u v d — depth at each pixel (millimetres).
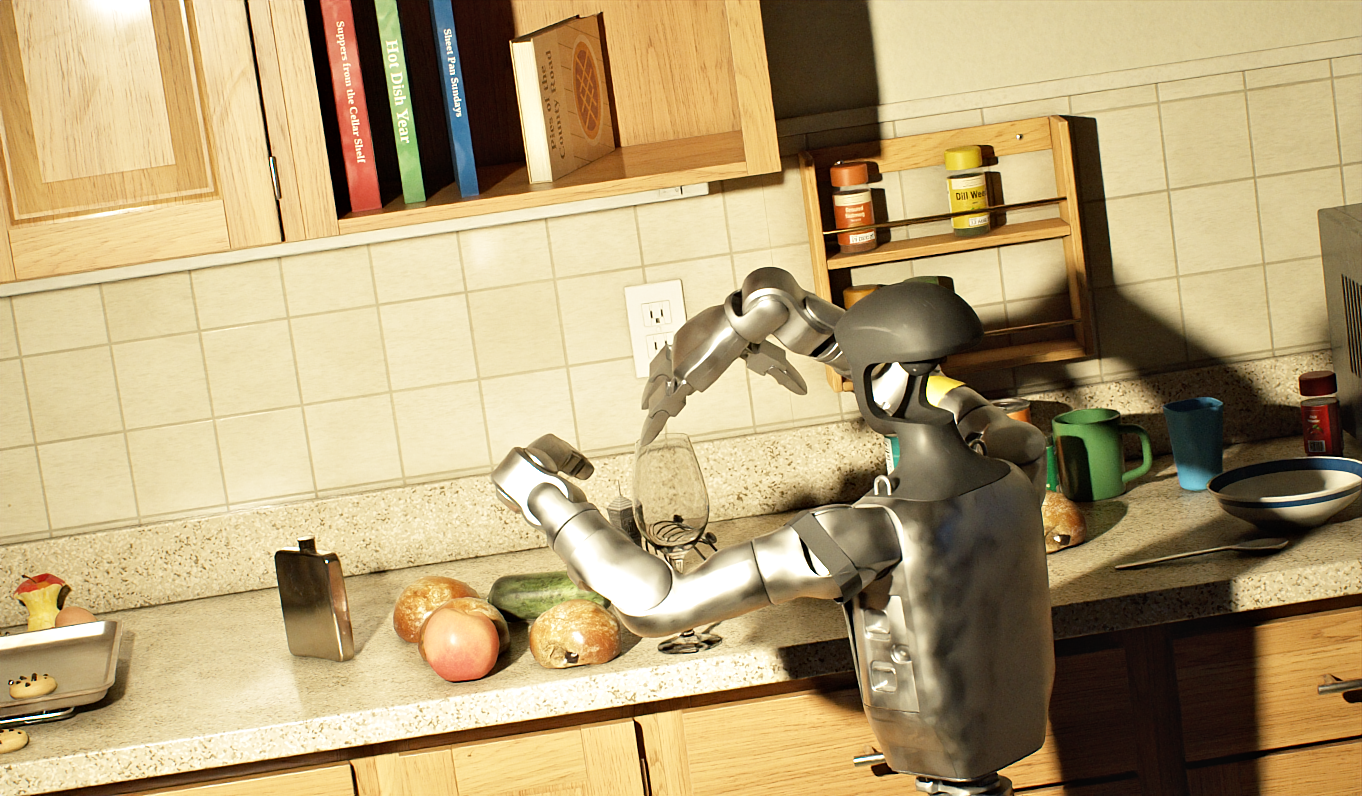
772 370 3716
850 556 3419
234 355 4334
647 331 4364
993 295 4395
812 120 4336
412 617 4014
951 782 3590
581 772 3841
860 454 4404
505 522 4384
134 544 4353
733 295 3698
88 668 4033
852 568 3415
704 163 4078
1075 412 4300
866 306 3490
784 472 4400
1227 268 4412
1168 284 4410
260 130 3972
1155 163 4382
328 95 4288
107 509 4355
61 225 3973
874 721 3539
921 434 3498
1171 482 4290
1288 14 4370
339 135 4297
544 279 4348
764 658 3804
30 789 3767
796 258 4368
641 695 3801
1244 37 4371
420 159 4104
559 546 3493
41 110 3950
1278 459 4105
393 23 4045
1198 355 4429
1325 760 3905
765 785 3860
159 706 3906
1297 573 3834
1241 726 3891
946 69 4349
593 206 4092
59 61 3942
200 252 3991
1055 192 4378
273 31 3974
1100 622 3826
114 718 3882
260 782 3815
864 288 4335
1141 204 4389
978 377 4412
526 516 3519
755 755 3853
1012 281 4394
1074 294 4359
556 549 3500
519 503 3526
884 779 3869
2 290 4056
